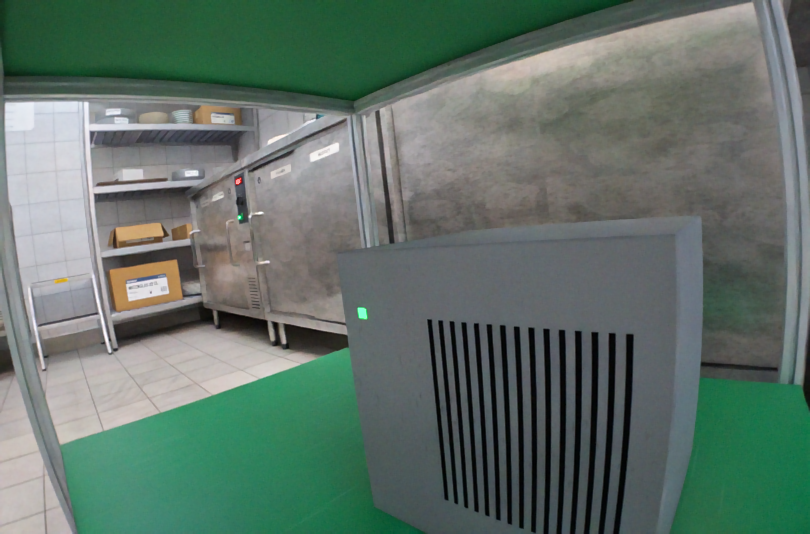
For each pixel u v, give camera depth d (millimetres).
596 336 215
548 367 238
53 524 626
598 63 725
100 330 2356
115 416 1202
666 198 687
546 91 816
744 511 271
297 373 844
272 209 1735
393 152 1175
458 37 662
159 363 1832
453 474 306
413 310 307
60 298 2236
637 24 541
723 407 449
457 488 306
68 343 2262
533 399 248
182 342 2246
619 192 751
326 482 442
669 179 677
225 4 457
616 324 206
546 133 836
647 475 201
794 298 442
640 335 198
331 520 373
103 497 405
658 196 697
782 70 405
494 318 260
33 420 489
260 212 1817
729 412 433
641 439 203
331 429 578
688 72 610
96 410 1261
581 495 232
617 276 202
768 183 552
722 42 554
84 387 1515
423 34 640
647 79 666
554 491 246
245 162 1762
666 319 187
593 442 223
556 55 782
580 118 777
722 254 629
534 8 561
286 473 466
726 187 606
